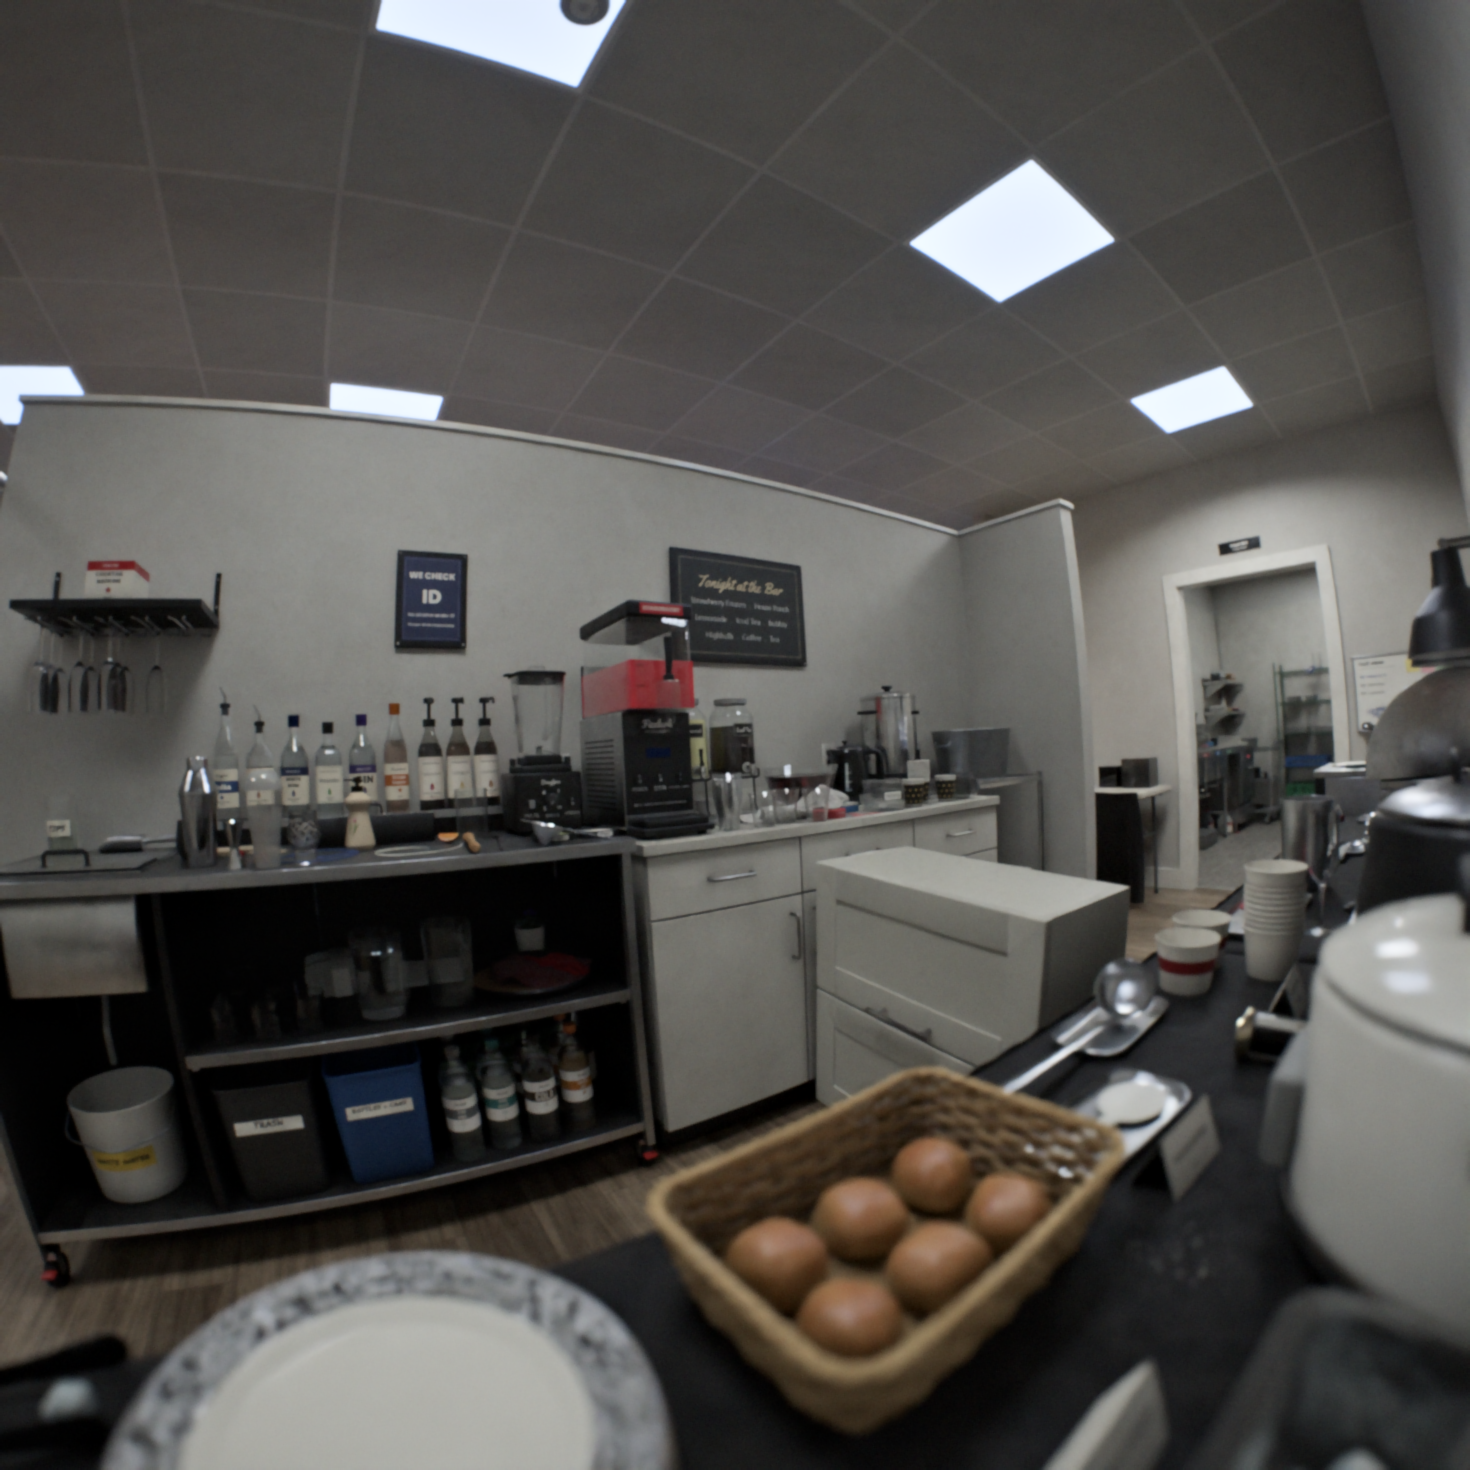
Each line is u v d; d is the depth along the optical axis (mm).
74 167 986
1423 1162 199
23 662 1150
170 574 1398
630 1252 397
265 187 1348
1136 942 3040
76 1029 1118
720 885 1699
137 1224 827
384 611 1758
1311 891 1116
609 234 1903
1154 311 2249
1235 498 3548
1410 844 470
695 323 2490
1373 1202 221
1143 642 4194
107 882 888
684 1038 1609
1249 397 2815
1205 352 2490
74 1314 657
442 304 2143
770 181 1704
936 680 3109
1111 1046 654
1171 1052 614
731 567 2448
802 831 1848
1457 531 2426
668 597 2309
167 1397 157
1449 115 620
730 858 1721
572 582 2105
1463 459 2049
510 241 1866
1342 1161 252
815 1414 241
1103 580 4428
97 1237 767
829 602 2741
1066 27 1049
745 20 1108
